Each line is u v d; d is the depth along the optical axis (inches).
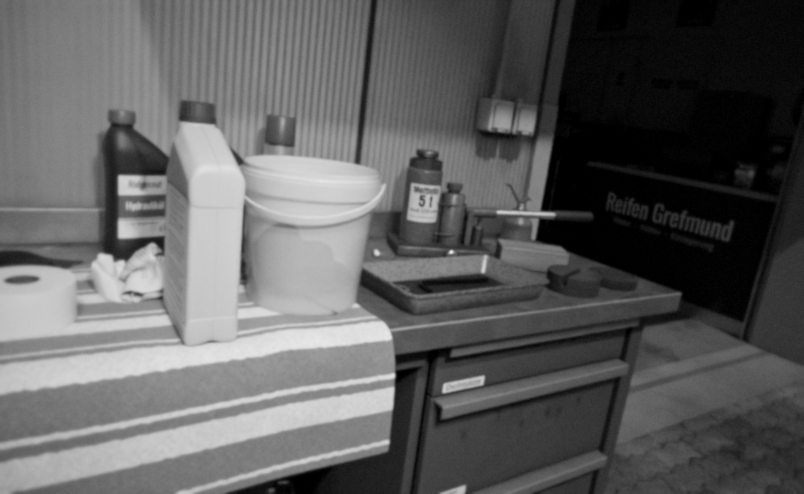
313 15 43.77
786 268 130.06
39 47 35.02
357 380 28.22
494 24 53.15
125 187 34.27
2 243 35.38
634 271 166.48
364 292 35.30
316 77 45.22
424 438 36.26
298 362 26.42
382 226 50.44
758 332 135.61
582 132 339.27
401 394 36.85
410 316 32.22
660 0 293.90
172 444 23.64
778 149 143.59
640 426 91.39
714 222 146.05
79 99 36.93
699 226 149.46
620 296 41.68
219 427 24.64
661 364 118.05
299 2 42.92
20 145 35.84
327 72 45.56
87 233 37.83
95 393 21.91
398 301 33.07
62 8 35.12
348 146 48.32
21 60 34.77
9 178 35.98
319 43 44.60
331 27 44.74
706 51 274.42
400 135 50.81
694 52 279.49
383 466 39.09
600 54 326.55
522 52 55.78
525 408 40.80
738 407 102.85
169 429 23.45
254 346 25.78
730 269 142.95
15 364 21.25
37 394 20.92
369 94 48.14
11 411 20.43
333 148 47.61
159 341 24.69
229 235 24.20
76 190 38.19
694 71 279.81
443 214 46.64
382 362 28.95
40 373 21.24
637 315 42.29
